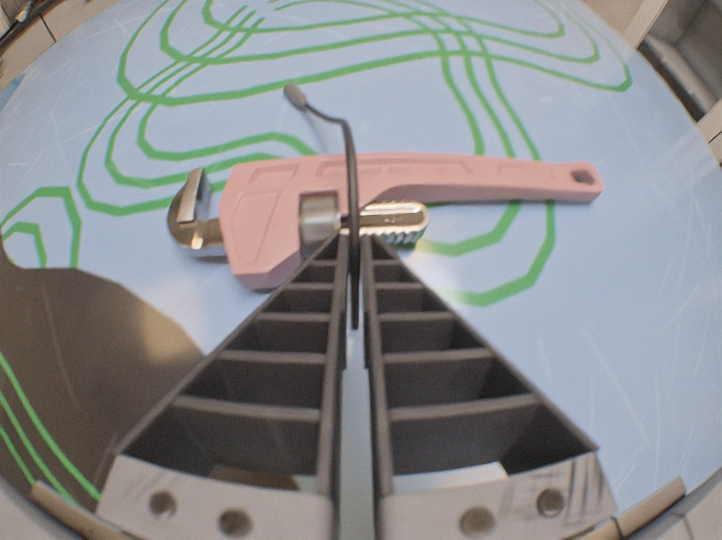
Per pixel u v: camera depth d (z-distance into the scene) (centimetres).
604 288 16.5
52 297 14.2
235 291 15.3
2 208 16.0
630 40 49.4
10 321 13.1
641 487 12.1
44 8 30.4
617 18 70.4
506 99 21.0
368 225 14.6
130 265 15.3
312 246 13.9
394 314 7.0
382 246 10.3
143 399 13.1
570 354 15.1
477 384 6.2
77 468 10.9
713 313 16.6
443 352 5.9
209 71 20.6
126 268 15.3
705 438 12.7
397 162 16.1
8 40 27.4
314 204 13.9
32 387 12.0
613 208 18.6
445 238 16.8
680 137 24.2
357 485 12.7
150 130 18.5
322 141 18.4
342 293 7.9
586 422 13.9
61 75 22.2
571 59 25.0
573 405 14.2
